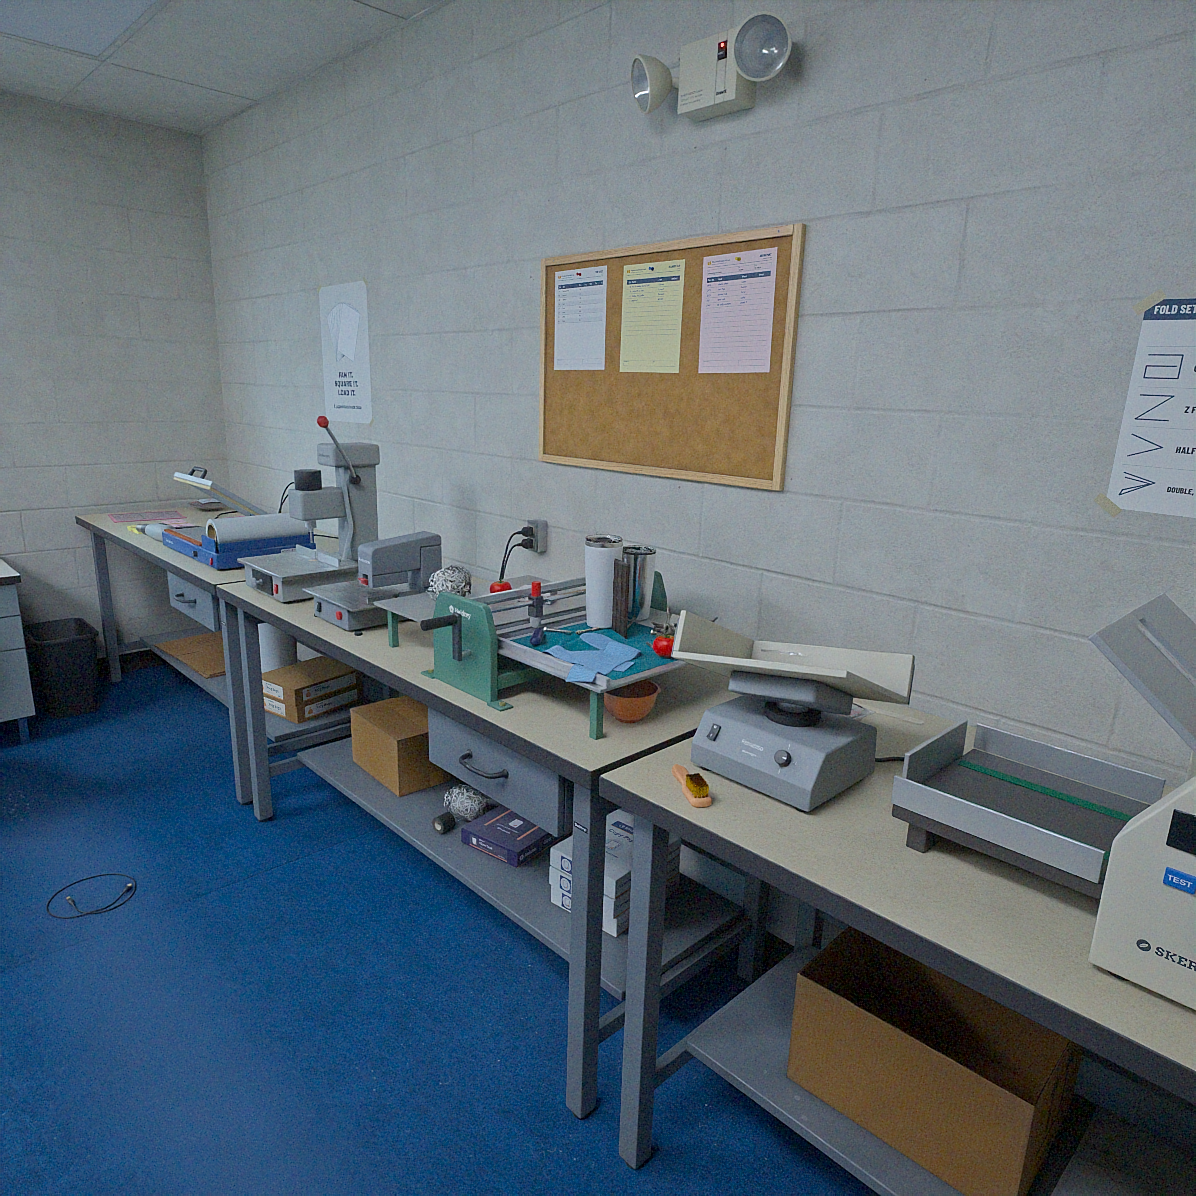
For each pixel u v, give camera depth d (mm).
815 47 1781
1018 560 1643
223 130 3936
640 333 2243
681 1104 1825
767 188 1915
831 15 1745
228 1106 1789
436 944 2323
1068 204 1487
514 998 2127
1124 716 1549
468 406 2874
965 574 1723
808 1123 1524
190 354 4294
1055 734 1643
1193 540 1430
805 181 1845
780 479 1989
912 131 1663
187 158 4106
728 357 2050
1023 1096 1586
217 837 2832
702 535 2212
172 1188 1605
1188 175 1359
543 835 2384
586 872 1618
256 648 2784
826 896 1159
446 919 2432
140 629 4393
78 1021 2012
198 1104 1792
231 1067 1890
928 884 1172
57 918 2389
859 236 1775
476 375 2815
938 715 1813
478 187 2656
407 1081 1865
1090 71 1433
